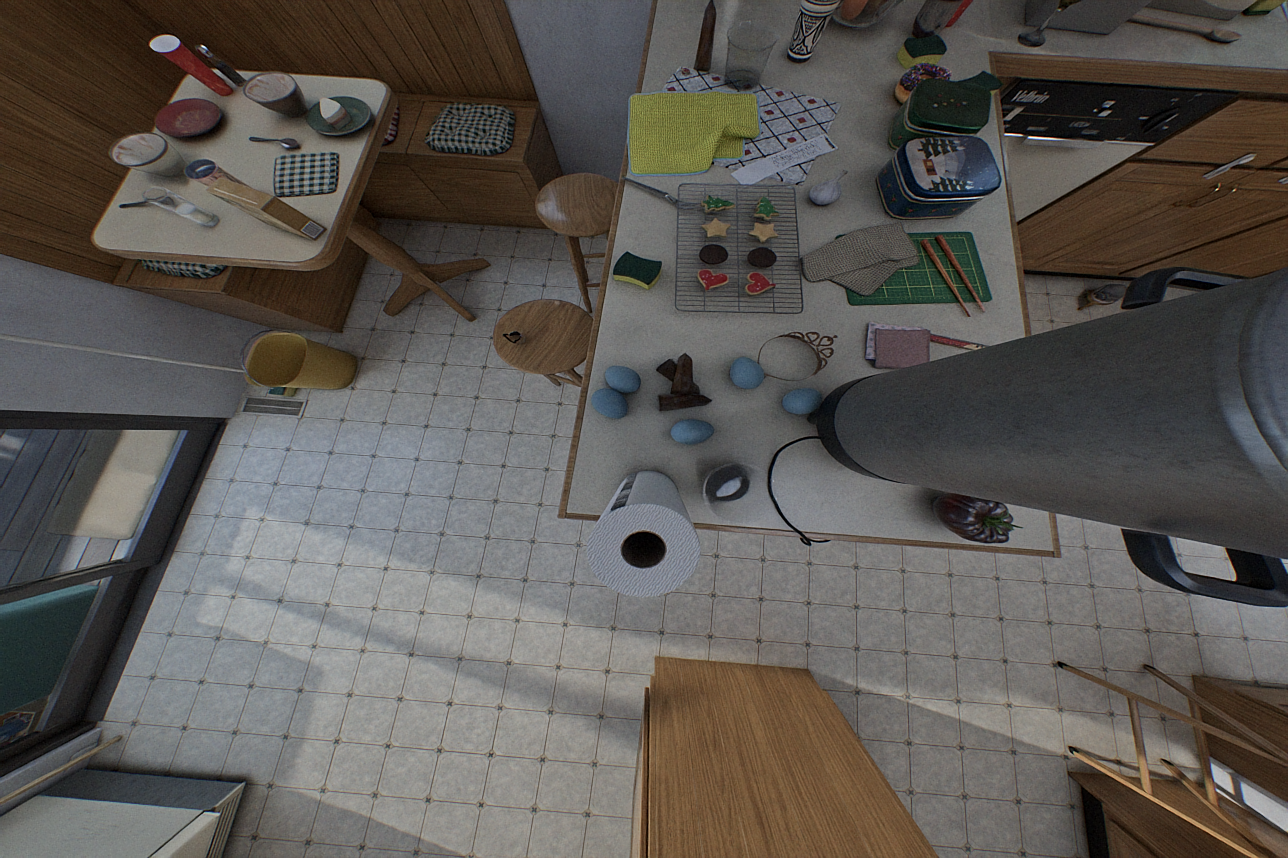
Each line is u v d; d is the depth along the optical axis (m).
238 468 1.366
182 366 1.246
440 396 1.437
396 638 1.231
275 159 0.812
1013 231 0.582
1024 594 1.273
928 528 0.472
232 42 1.110
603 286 0.554
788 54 0.664
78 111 0.961
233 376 1.399
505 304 1.536
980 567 1.294
